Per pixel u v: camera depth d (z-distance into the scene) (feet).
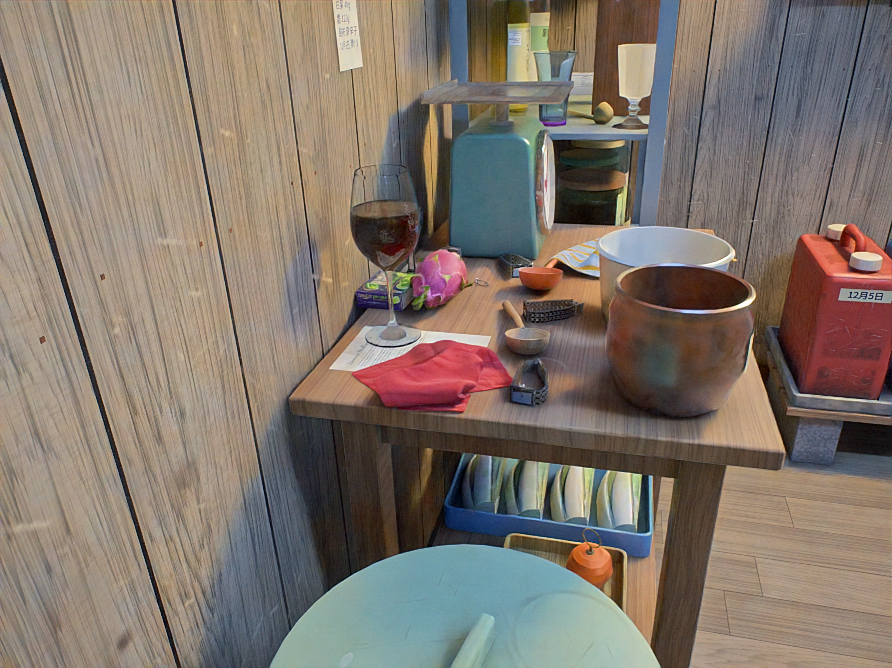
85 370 1.615
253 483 2.445
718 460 2.202
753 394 2.445
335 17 2.785
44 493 1.525
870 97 6.063
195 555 2.125
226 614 2.336
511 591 2.006
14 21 1.355
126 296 1.730
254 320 2.359
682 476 2.421
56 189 1.489
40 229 1.457
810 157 6.389
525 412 2.385
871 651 4.326
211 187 2.049
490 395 2.497
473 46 5.225
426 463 4.856
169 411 1.939
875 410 5.671
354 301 3.254
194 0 1.899
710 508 2.449
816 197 6.526
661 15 3.884
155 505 1.912
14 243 1.397
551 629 1.877
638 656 1.799
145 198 1.769
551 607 1.949
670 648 2.787
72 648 1.647
